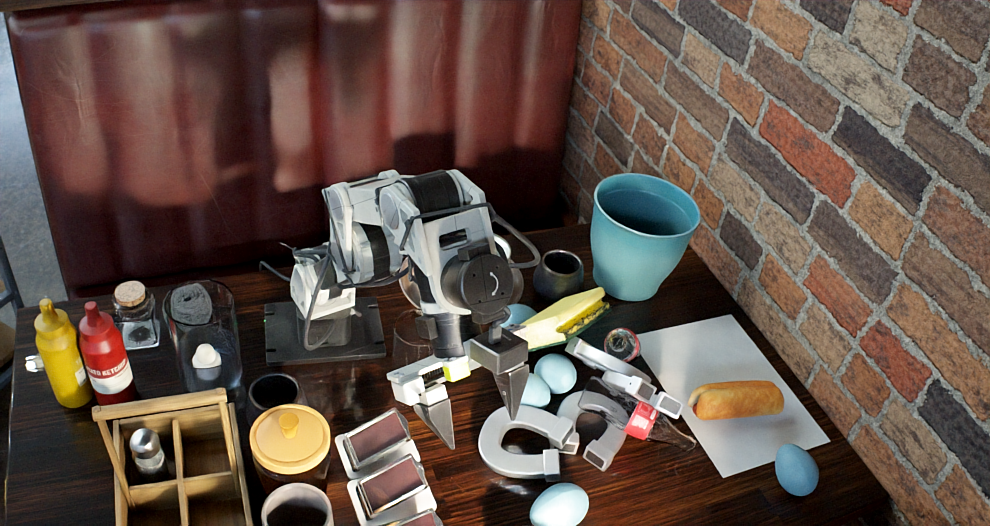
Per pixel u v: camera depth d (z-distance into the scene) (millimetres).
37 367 1112
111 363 1019
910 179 1026
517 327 882
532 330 1199
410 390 791
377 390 1174
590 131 1854
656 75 1565
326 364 1199
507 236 1493
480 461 1100
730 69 1349
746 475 1131
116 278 1661
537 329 1194
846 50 1095
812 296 1246
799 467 1081
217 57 1491
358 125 1687
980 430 965
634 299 1388
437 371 842
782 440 1189
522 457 1077
